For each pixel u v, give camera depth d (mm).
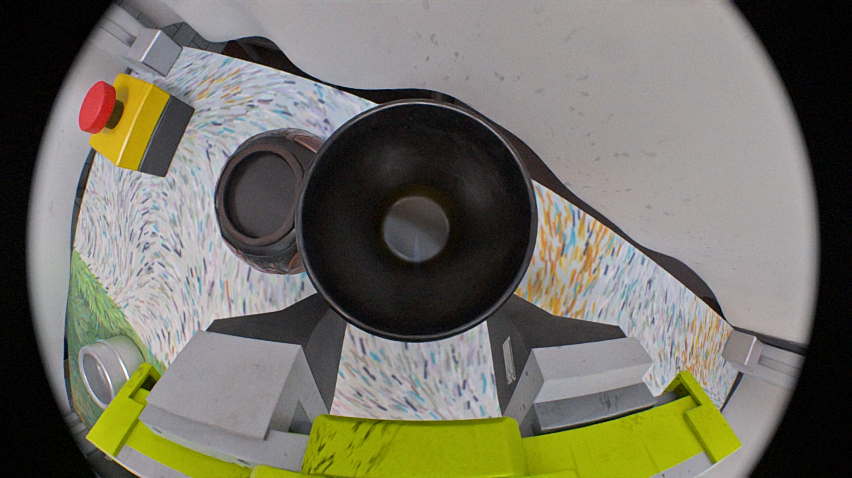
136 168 141
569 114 123
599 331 74
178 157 176
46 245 137
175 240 178
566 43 84
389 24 113
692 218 113
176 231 178
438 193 169
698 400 52
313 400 71
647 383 195
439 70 153
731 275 148
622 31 62
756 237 82
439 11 101
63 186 150
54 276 150
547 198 186
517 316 88
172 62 168
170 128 157
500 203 100
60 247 157
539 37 89
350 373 186
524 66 112
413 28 116
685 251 156
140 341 180
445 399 189
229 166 120
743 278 137
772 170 50
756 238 82
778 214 60
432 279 147
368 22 110
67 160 145
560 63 96
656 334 193
